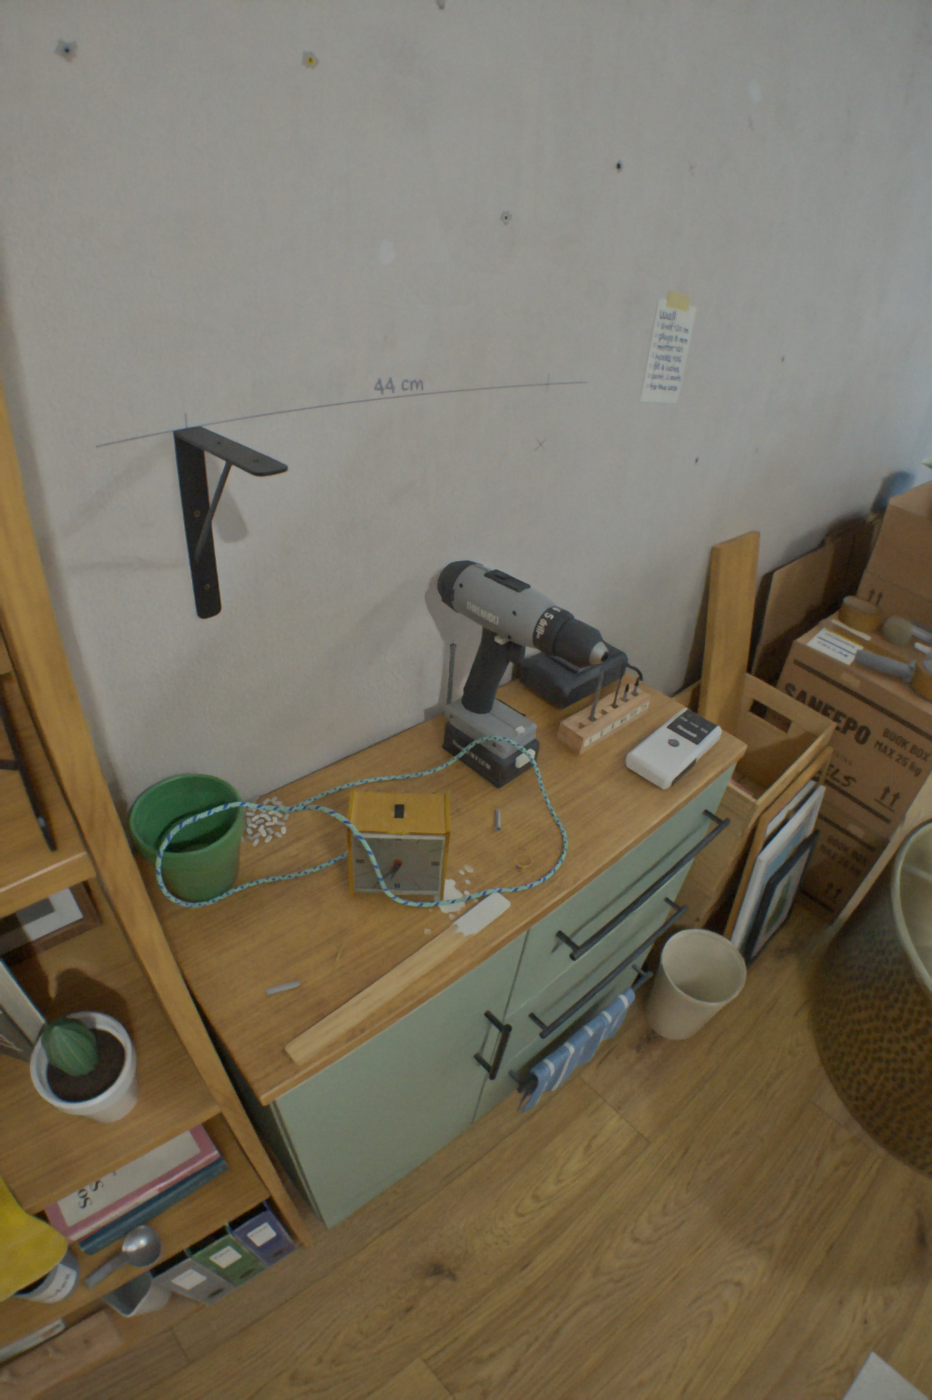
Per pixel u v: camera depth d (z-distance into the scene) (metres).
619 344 0.784
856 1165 1.010
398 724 0.875
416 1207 0.996
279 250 0.476
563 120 0.559
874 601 1.477
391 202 0.509
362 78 0.429
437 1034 0.649
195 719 0.661
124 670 0.582
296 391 0.555
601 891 0.748
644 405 0.879
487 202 0.565
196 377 0.492
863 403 1.459
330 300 0.528
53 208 0.359
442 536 0.759
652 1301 0.850
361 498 0.661
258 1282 0.870
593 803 0.770
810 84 0.750
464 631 0.868
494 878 0.675
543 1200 1.007
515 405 0.728
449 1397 0.736
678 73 0.605
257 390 0.532
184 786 0.654
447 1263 0.915
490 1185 1.031
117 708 0.595
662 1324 0.817
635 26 0.537
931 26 0.877
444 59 0.456
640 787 0.794
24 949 0.566
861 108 0.862
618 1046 1.265
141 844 0.571
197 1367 0.745
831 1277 0.845
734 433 1.083
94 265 0.397
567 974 0.850
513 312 0.657
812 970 1.398
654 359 0.842
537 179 0.582
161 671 0.608
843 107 0.829
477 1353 0.793
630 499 0.968
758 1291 0.845
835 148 0.871
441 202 0.537
